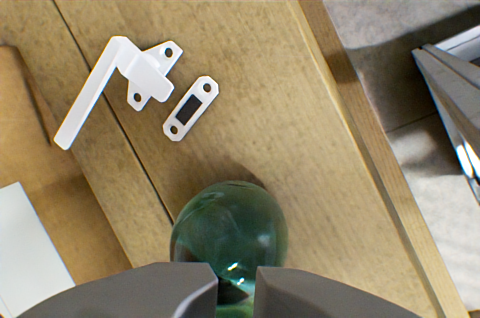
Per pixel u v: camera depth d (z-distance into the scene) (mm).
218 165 279
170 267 103
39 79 307
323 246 271
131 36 273
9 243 247
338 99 254
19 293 241
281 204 272
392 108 1042
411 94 1020
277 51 246
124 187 309
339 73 847
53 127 307
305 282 94
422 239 886
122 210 315
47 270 262
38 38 297
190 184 290
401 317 70
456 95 343
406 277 259
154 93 265
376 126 852
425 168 1056
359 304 76
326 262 273
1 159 262
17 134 278
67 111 306
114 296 72
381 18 995
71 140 289
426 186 1068
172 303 70
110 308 66
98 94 275
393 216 262
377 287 267
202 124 275
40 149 290
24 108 290
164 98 263
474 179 888
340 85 853
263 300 95
